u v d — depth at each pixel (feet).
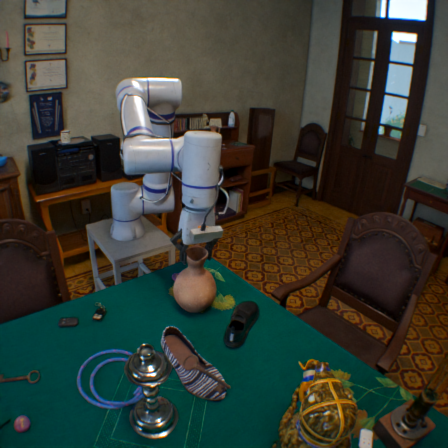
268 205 12.570
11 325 2.794
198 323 3.102
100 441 1.892
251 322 3.051
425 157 9.395
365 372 2.525
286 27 10.646
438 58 8.032
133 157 2.779
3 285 3.232
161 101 4.290
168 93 4.244
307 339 2.934
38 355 2.522
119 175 7.693
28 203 7.470
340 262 4.600
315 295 7.474
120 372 2.484
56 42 6.348
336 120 11.836
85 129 7.744
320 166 13.018
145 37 7.710
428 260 3.555
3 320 3.301
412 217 10.058
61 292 3.762
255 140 11.013
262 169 11.834
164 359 1.880
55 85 6.776
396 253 3.870
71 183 7.080
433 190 8.283
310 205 12.859
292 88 12.109
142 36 7.647
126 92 3.869
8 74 5.989
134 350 2.723
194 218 2.827
